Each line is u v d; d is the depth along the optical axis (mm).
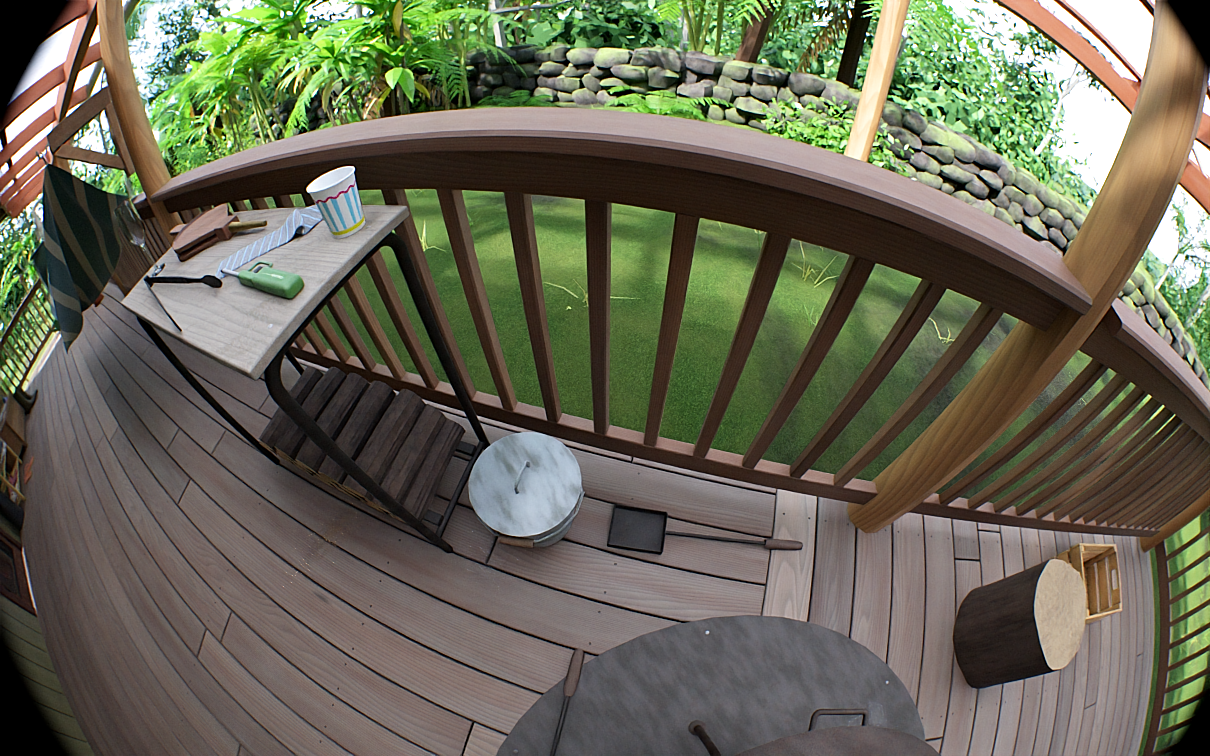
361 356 1129
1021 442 644
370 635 839
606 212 567
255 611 800
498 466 918
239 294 436
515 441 967
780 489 1062
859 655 824
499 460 929
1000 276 416
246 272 434
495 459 932
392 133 484
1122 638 510
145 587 696
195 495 994
